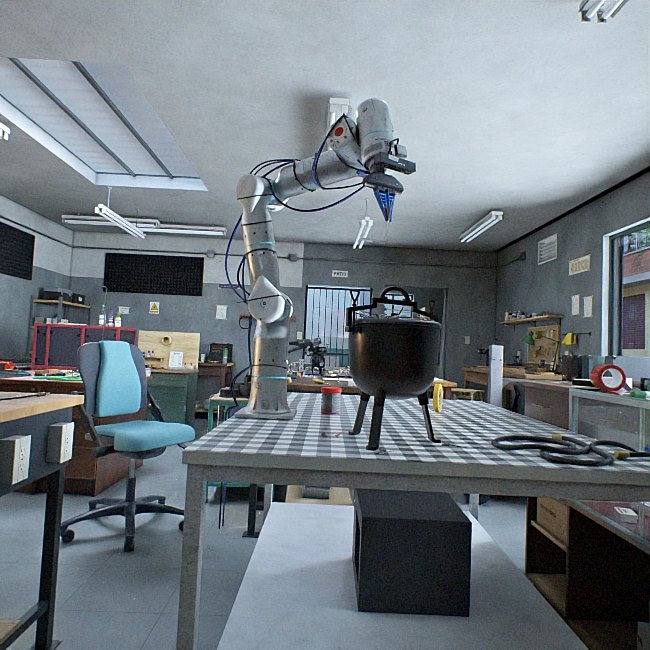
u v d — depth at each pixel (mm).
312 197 5488
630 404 1560
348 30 2604
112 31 2703
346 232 7034
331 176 1623
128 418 3944
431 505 1769
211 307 7737
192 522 1116
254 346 1746
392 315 1356
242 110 3540
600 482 1109
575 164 4236
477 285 7854
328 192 5289
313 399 2396
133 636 1805
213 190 5401
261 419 1653
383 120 1424
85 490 3435
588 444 1450
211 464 1114
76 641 1759
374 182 1378
